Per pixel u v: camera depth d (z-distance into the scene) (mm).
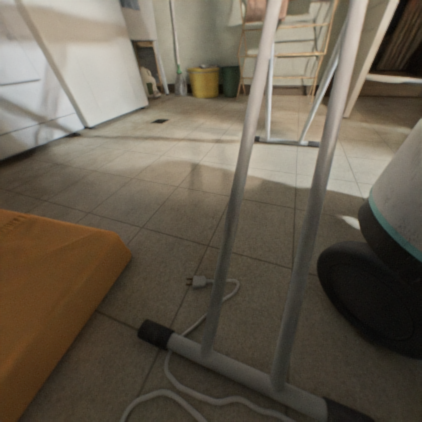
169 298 387
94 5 1118
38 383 278
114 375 297
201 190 680
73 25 1037
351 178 705
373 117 1264
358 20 234
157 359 311
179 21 1820
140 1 1548
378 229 239
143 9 1595
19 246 374
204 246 486
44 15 914
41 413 269
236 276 419
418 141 193
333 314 353
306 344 319
